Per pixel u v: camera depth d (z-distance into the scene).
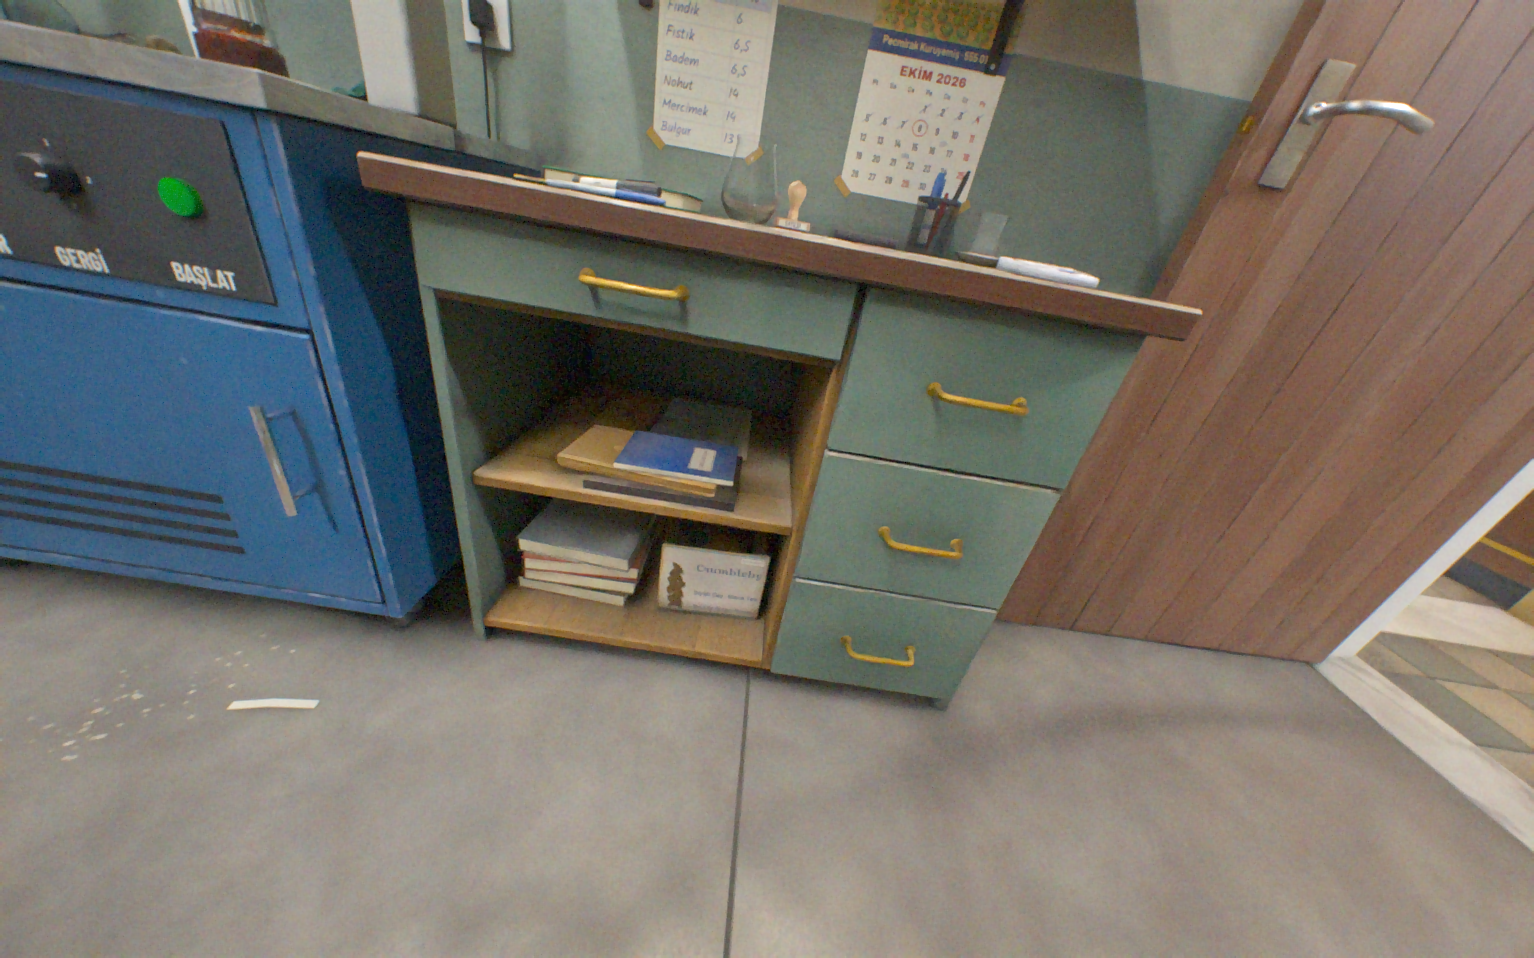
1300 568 1.047
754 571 0.871
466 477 0.709
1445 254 0.754
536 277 0.546
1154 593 1.085
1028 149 0.914
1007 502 0.653
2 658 0.695
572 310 0.561
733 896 0.597
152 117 0.444
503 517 0.842
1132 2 0.813
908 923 0.599
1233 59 0.840
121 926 0.488
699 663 0.890
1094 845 0.719
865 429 0.613
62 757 0.604
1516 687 1.249
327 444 0.599
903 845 0.676
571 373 1.036
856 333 0.561
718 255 0.506
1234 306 0.794
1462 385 0.852
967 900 0.631
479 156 0.731
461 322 0.636
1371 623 1.177
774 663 0.820
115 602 0.803
